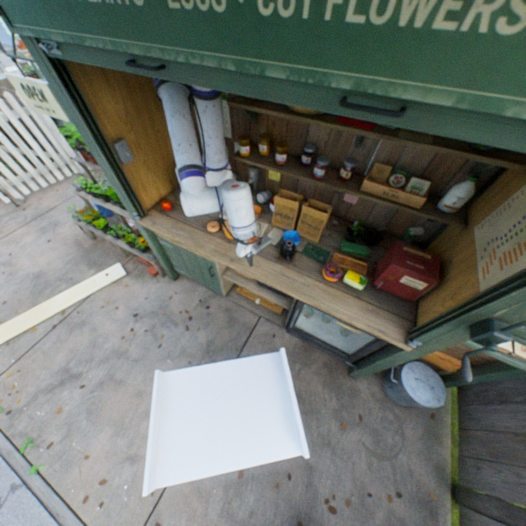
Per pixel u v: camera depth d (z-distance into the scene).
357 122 0.939
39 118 2.608
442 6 0.312
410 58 0.362
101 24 0.581
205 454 0.843
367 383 1.642
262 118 1.270
